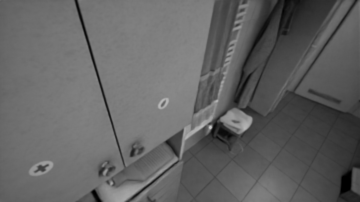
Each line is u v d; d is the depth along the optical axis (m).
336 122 2.426
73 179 0.413
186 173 1.742
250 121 1.859
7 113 0.244
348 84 2.364
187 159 1.856
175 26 0.363
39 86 0.252
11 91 0.233
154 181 0.836
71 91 0.289
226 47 1.040
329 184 1.759
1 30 0.195
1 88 0.223
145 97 0.424
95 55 0.282
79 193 0.459
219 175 1.750
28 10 0.200
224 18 0.866
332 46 2.254
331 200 1.645
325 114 2.533
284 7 1.303
